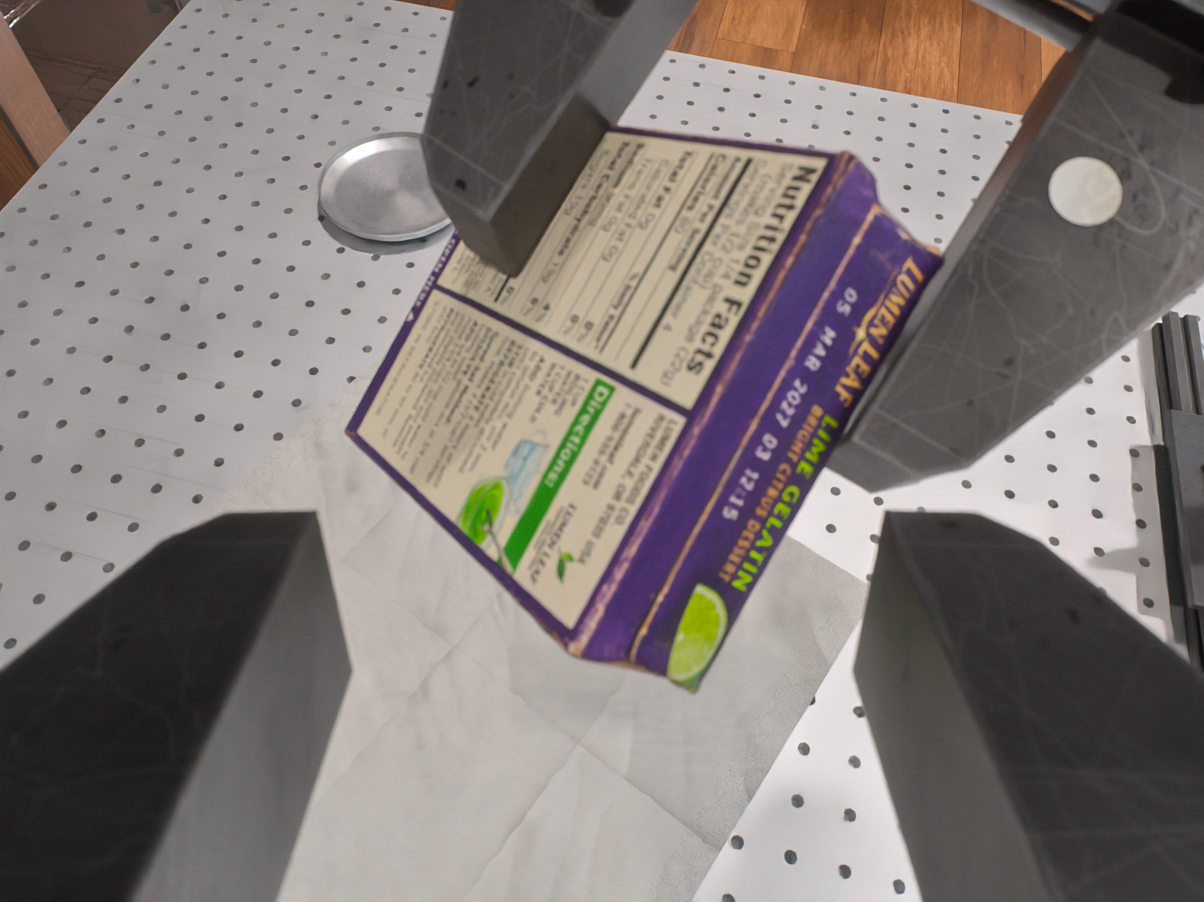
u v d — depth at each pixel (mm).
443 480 143
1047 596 84
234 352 558
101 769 68
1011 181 120
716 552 116
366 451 164
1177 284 117
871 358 121
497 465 134
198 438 523
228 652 79
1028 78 1948
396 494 507
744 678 456
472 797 420
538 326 139
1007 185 120
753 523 118
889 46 1993
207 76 706
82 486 503
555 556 118
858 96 723
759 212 115
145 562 89
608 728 439
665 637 116
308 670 93
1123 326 117
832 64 1949
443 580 479
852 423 124
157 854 62
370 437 164
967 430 116
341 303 583
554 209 146
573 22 127
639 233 130
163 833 64
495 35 127
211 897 71
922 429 116
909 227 642
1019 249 119
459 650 458
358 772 424
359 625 464
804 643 468
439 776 425
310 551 94
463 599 473
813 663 462
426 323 165
